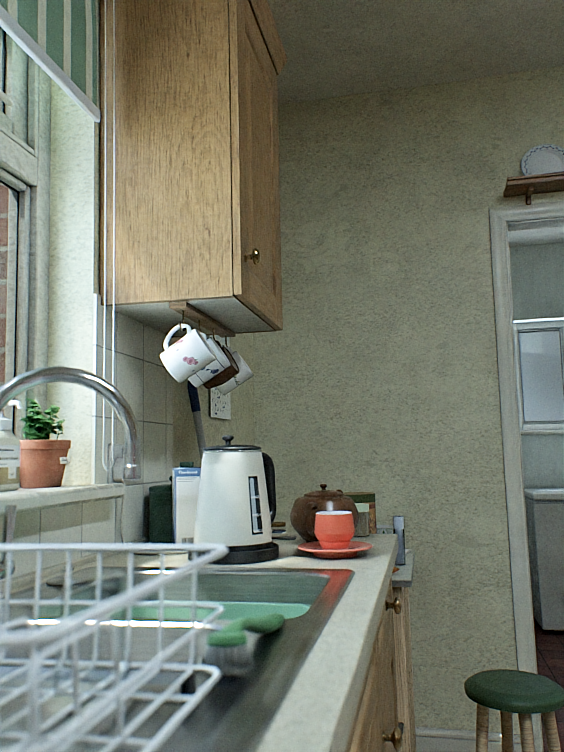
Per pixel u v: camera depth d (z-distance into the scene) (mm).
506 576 2544
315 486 2724
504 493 2577
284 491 2747
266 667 650
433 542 2610
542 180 2555
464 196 2732
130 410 984
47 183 1493
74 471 1422
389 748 1346
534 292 4995
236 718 527
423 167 2779
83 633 419
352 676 630
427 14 2371
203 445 1986
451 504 2612
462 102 2777
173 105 1491
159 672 643
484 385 2636
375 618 911
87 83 1443
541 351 5069
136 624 839
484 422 2620
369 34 2472
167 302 1464
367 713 948
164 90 1499
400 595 1997
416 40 2516
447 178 2754
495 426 2611
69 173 1502
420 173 2779
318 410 2756
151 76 1510
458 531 2596
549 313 4957
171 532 1593
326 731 505
